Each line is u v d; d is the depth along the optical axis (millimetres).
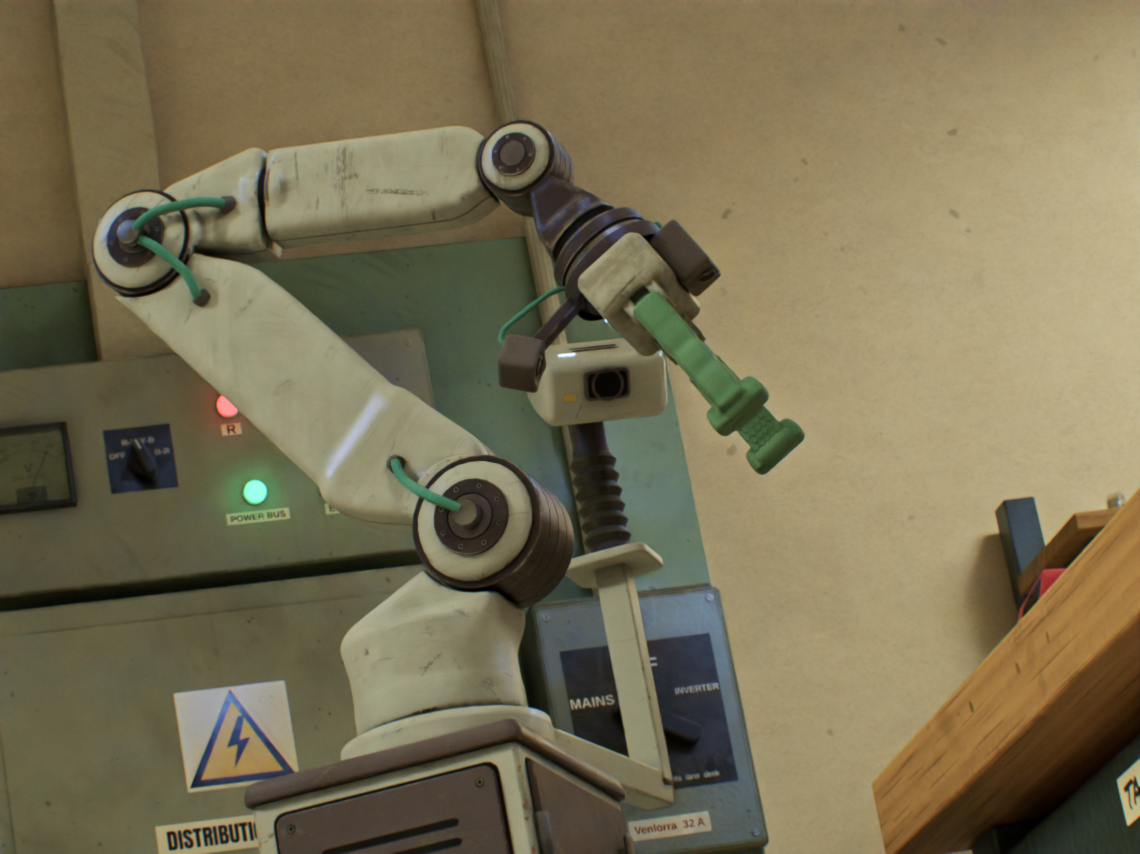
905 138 4145
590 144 4070
